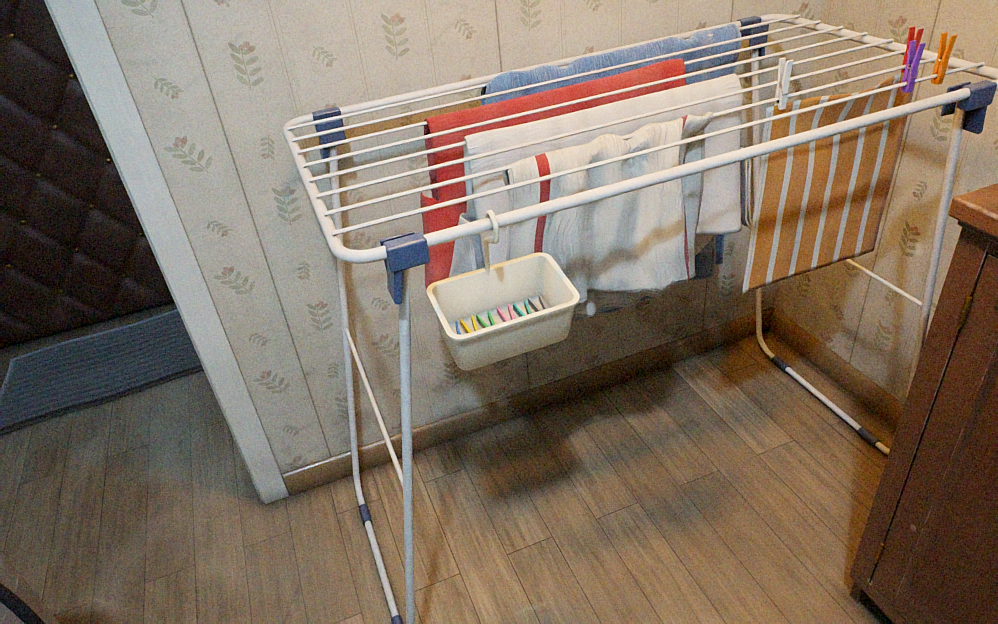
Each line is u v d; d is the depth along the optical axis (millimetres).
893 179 1519
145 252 2354
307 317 1495
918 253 1513
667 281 1113
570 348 1823
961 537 1045
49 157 2110
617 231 1054
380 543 1577
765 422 1763
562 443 1772
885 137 1194
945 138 1378
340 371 1597
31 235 2201
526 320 870
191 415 1997
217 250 1349
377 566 1511
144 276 2393
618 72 1324
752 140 1691
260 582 1523
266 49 1201
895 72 1441
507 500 1641
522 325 881
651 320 1880
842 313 1779
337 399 1634
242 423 1557
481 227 847
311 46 1225
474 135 1044
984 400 948
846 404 1786
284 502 1701
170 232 1287
